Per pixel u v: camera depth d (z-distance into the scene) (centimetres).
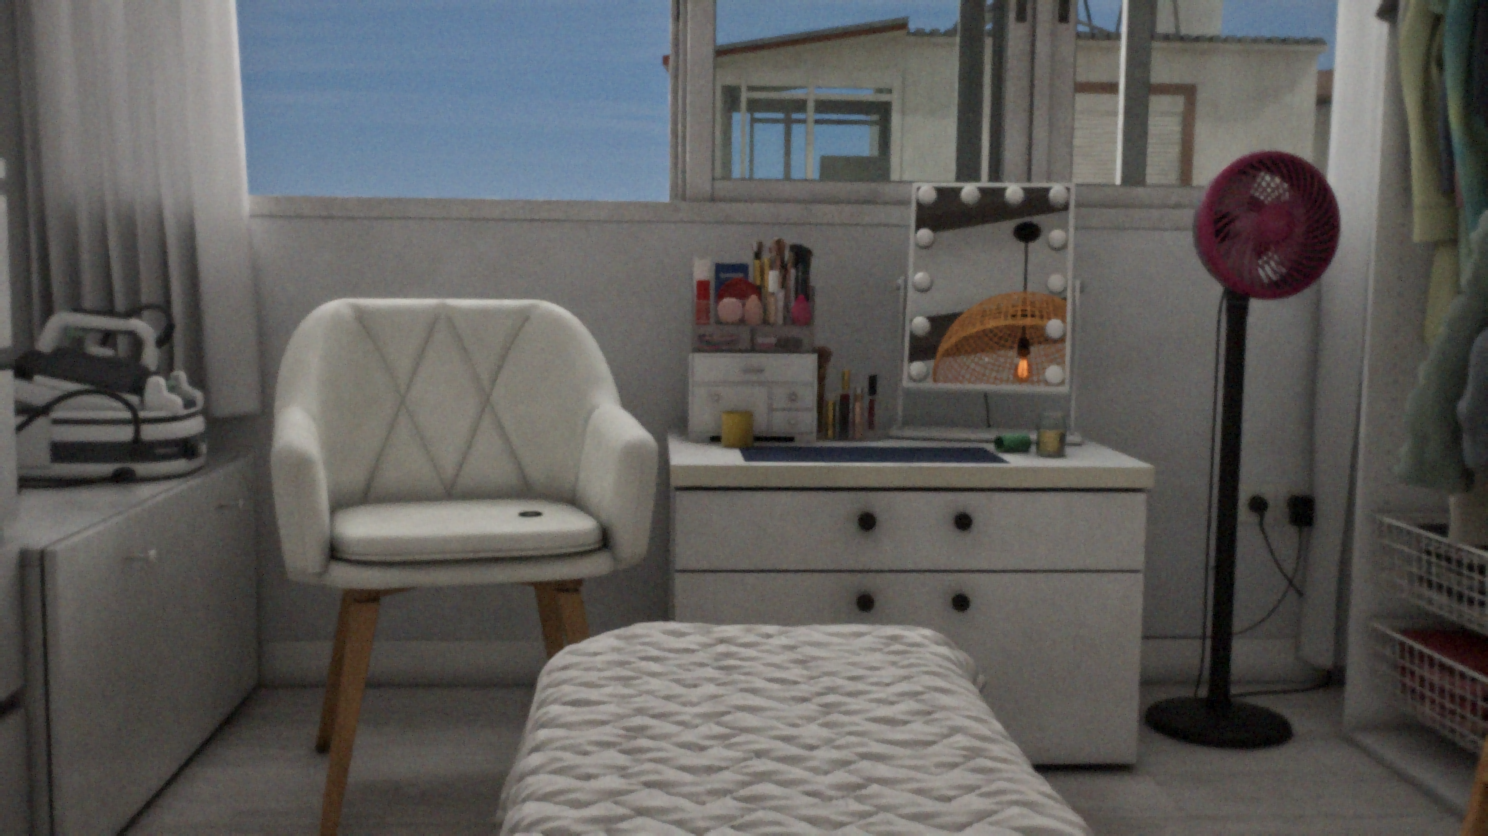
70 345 286.1
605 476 232.9
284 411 235.8
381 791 242.0
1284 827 231.3
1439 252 256.7
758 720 132.9
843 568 248.9
